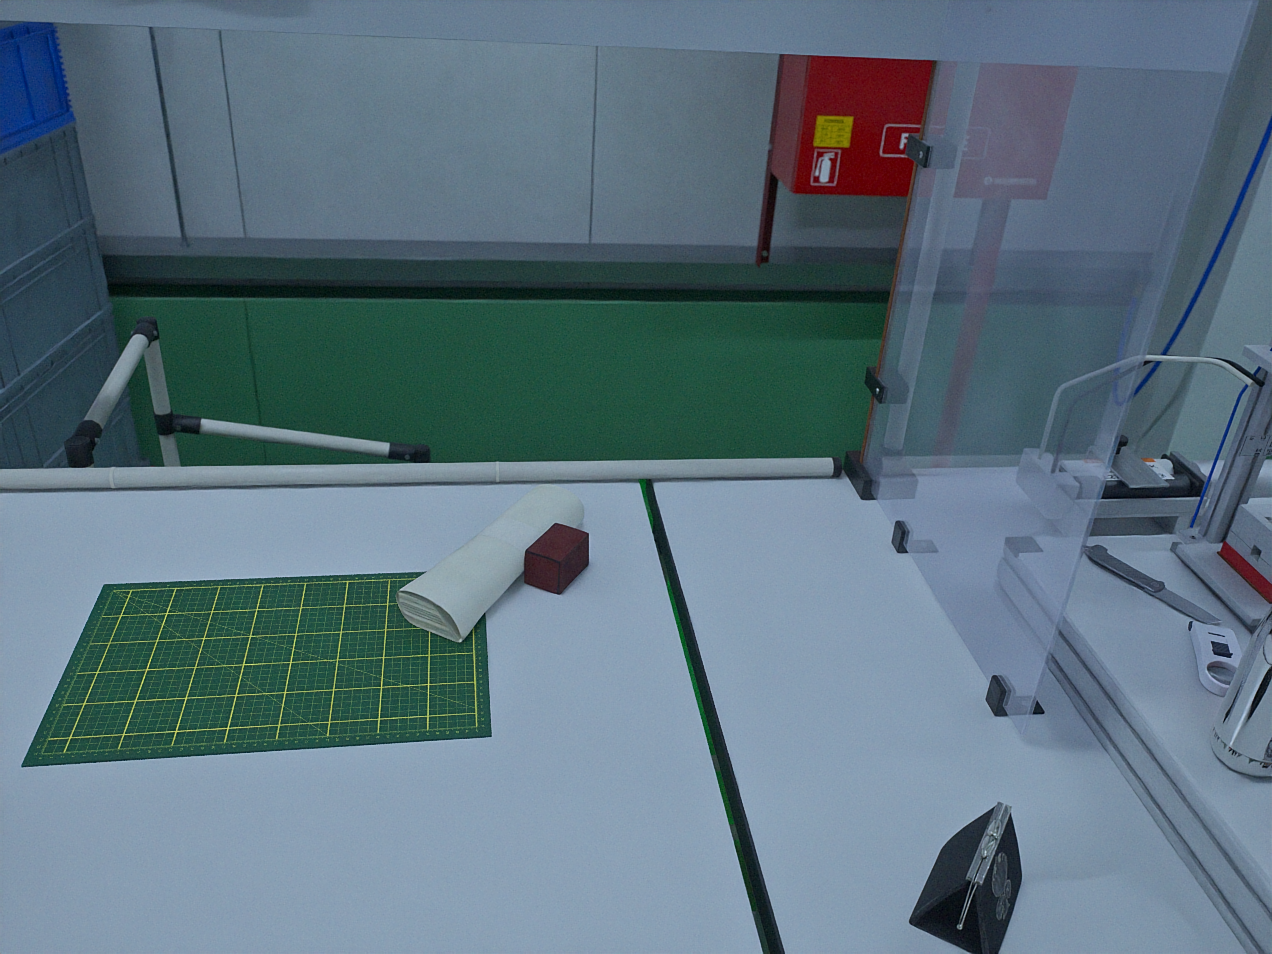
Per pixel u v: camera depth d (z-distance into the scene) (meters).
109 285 3.096
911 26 1.305
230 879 0.953
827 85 2.665
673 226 3.257
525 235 3.209
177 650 1.207
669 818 1.044
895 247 3.388
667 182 3.187
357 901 0.941
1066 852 1.037
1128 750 1.118
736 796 1.072
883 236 3.364
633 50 2.989
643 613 1.322
